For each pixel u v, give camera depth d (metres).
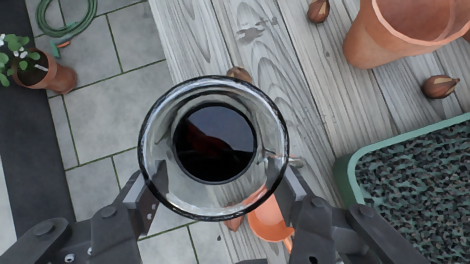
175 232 1.151
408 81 0.333
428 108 0.327
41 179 1.069
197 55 0.352
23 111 1.093
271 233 0.304
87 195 1.192
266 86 0.342
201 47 0.353
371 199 0.307
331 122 0.331
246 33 0.351
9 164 0.949
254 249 0.317
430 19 0.268
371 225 0.072
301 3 0.353
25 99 1.126
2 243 0.833
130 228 0.067
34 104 1.168
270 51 0.347
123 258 0.052
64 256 0.065
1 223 0.851
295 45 0.347
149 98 1.234
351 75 0.337
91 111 1.241
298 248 0.057
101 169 1.204
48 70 1.056
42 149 1.128
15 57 1.072
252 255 0.316
